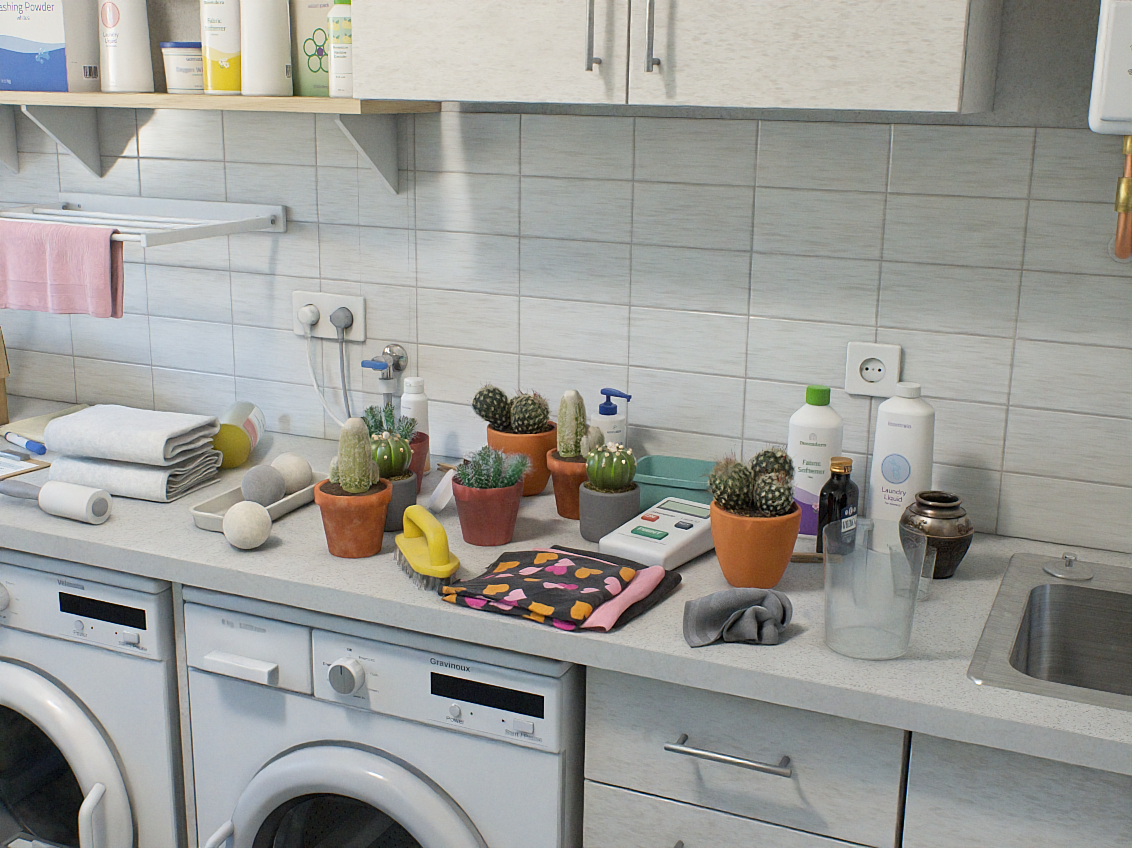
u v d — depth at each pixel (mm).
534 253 2225
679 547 1839
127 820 2041
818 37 1654
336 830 2213
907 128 1936
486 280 2273
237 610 1875
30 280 2220
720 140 2053
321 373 2455
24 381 2767
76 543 1934
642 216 2132
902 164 1950
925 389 2008
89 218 2363
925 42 1604
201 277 2520
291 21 2212
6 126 2607
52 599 2017
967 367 1976
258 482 2034
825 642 1615
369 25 1906
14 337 2751
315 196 2376
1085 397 1917
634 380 2201
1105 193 1847
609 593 1691
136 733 2015
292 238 2416
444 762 1788
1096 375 1905
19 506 2074
